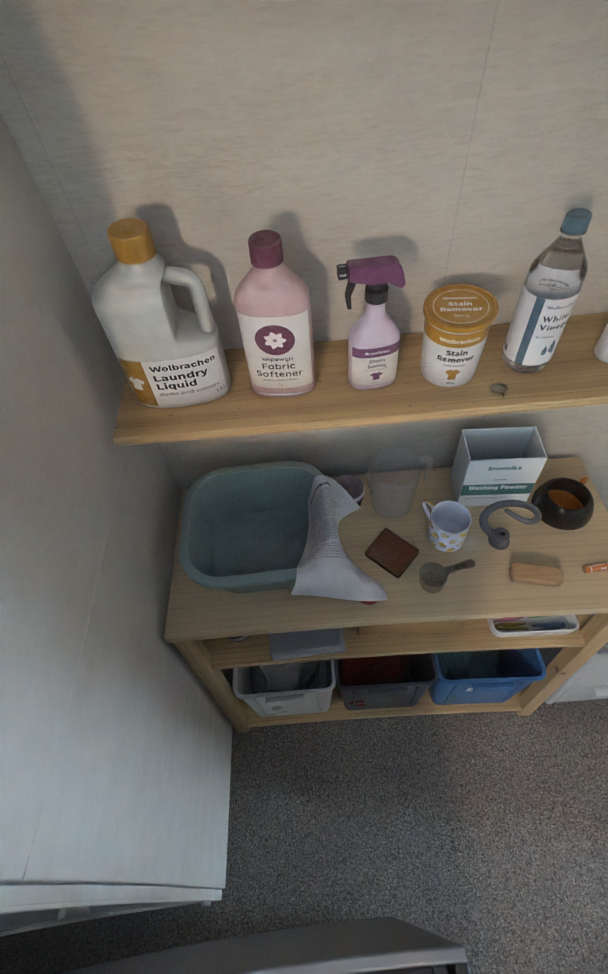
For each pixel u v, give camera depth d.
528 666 1.567
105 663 0.833
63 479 0.738
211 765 1.473
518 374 0.900
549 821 1.616
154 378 0.841
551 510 1.137
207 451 1.224
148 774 0.996
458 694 1.617
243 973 0.333
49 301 0.750
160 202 0.779
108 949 1.520
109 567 0.868
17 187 0.707
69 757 0.716
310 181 0.767
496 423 1.207
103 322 0.770
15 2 0.624
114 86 0.677
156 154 0.732
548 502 1.140
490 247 0.866
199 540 1.106
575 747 1.719
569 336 0.948
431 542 1.149
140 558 1.013
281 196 0.781
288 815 1.648
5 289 0.648
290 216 0.803
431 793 1.661
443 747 1.729
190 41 0.648
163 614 1.129
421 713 1.733
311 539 1.077
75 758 0.732
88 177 0.752
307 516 1.215
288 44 0.653
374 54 0.666
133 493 1.001
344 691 1.518
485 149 0.754
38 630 0.654
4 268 0.652
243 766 1.728
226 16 0.633
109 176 0.751
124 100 0.687
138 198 0.774
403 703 1.694
